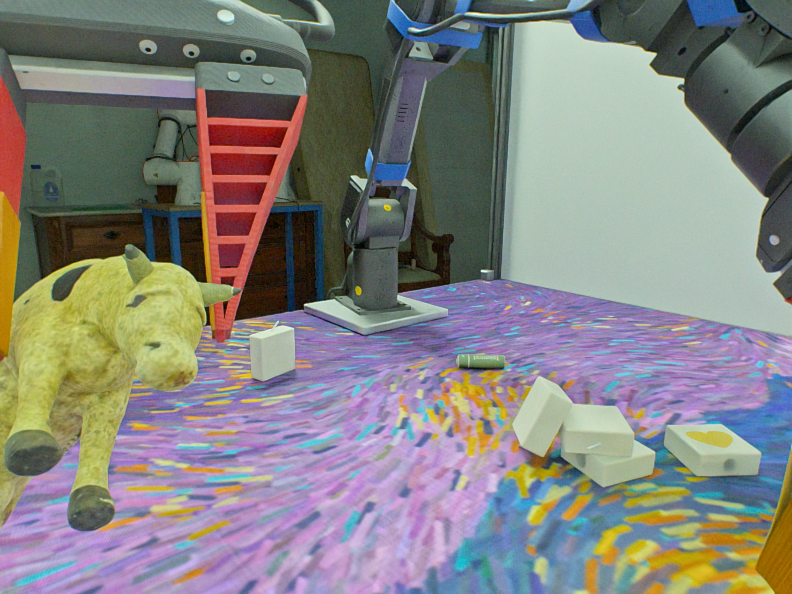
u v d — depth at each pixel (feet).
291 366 1.865
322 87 12.560
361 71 13.240
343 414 1.543
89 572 0.929
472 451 1.348
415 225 11.918
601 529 1.058
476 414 1.553
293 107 0.644
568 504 1.137
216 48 0.617
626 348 2.147
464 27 1.852
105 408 0.509
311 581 0.917
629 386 1.767
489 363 1.885
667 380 1.821
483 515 1.098
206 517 1.081
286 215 11.015
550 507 1.126
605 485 1.197
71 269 0.547
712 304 2.548
